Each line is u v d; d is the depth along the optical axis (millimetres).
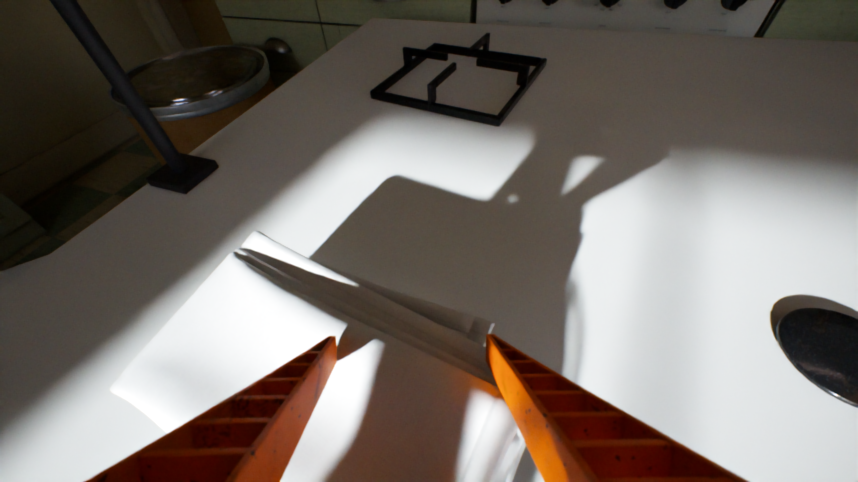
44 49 1693
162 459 87
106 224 409
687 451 87
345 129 519
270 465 97
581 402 118
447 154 463
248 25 1158
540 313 301
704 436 234
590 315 297
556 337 285
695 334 281
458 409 154
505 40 710
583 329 289
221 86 953
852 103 484
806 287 303
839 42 609
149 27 2078
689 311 294
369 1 977
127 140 2084
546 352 278
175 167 442
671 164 422
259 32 1163
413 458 151
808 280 307
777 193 379
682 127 471
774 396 248
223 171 466
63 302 338
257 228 390
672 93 532
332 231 380
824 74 541
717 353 270
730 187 390
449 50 677
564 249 345
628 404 249
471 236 364
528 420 117
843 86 514
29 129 1704
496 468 138
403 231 374
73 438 256
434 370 167
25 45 1634
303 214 401
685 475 88
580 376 264
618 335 284
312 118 546
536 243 353
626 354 273
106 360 295
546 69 612
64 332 316
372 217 391
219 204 421
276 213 405
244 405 114
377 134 505
